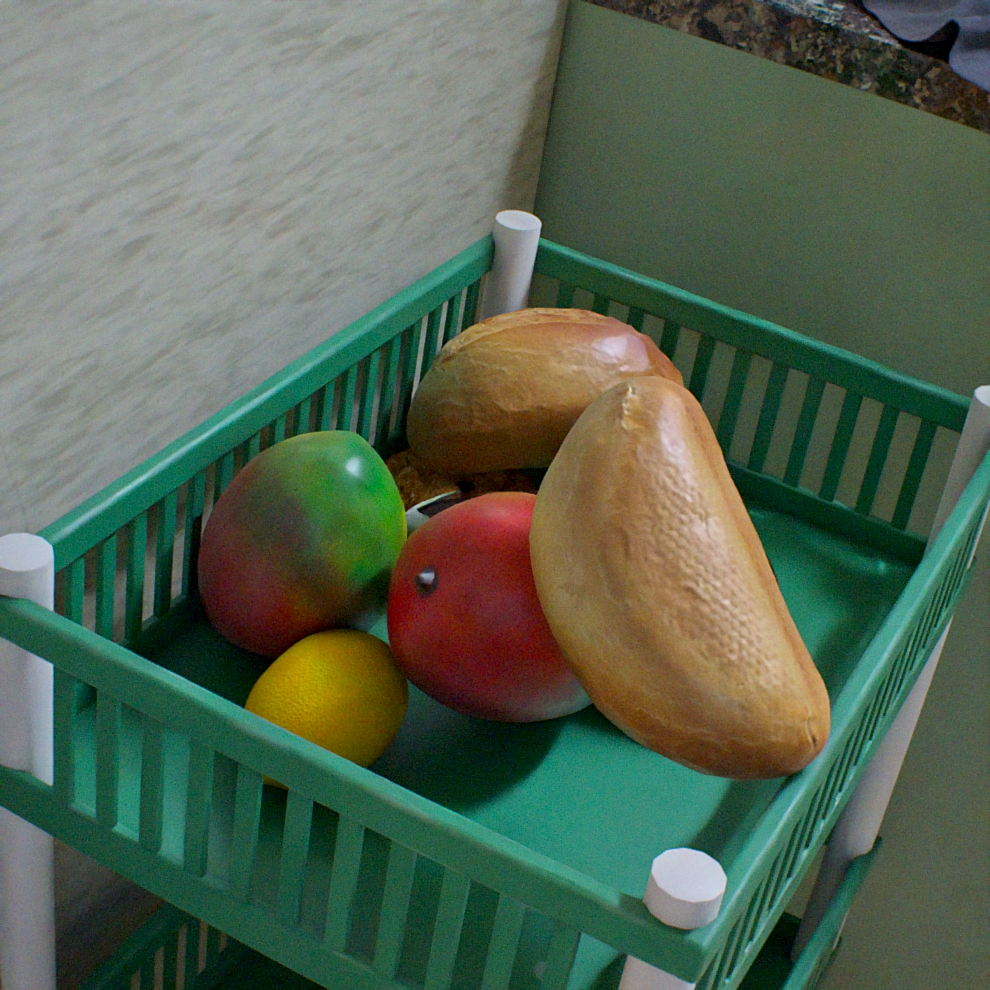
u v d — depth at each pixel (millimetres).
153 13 690
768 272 1056
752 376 1089
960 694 1109
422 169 956
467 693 724
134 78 695
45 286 694
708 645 620
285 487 739
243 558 744
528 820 750
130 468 801
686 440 647
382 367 1001
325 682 722
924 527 1074
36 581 660
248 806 641
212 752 642
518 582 701
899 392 922
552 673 718
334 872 634
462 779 766
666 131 1049
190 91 734
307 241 872
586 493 636
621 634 623
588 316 939
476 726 797
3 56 619
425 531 731
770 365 1080
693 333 1096
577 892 580
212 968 996
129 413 783
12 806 710
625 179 1075
